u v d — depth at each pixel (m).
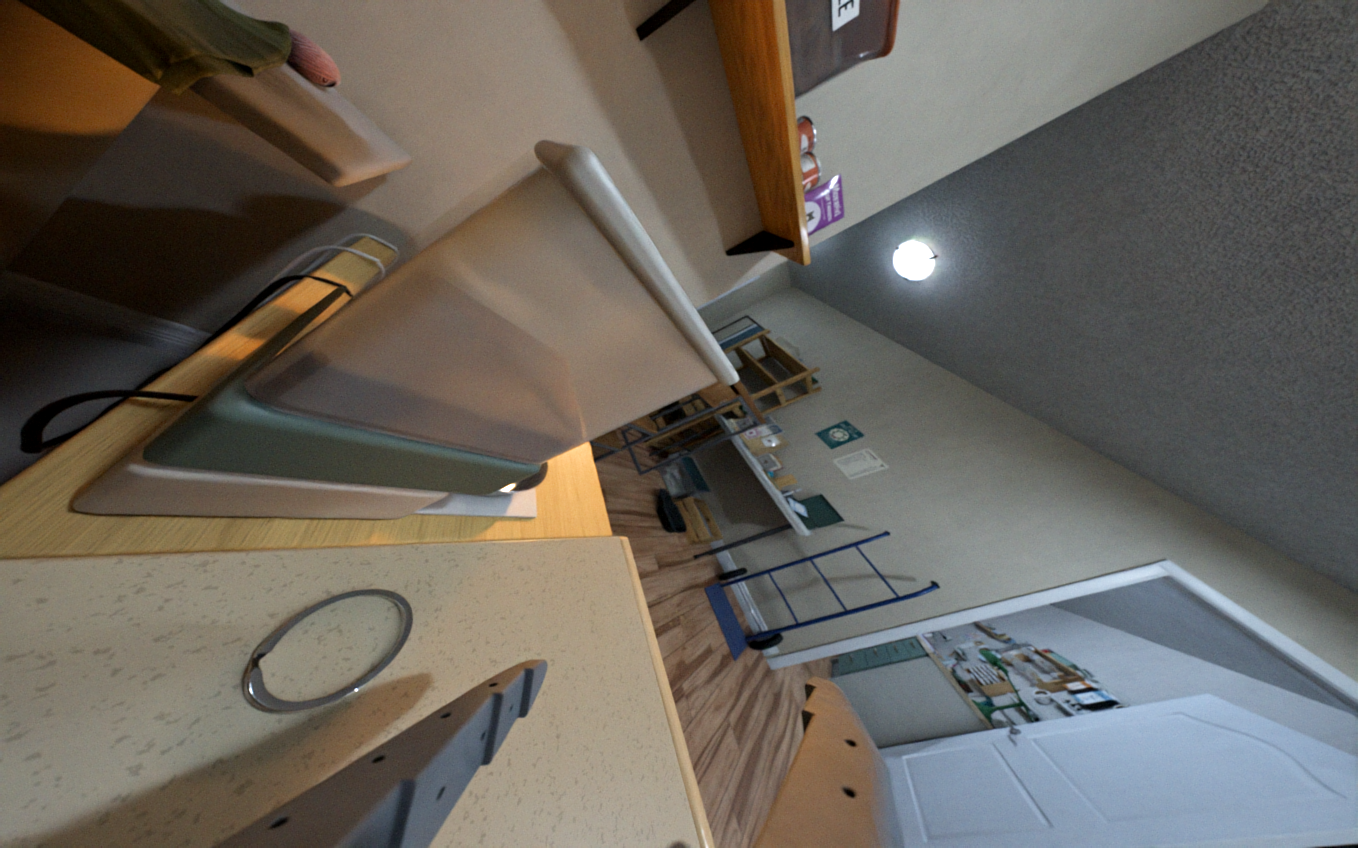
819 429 2.366
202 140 0.397
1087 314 1.238
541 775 0.096
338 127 0.310
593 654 0.137
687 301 0.148
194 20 0.225
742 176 0.617
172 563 0.069
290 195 0.462
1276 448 1.044
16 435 0.401
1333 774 1.138
